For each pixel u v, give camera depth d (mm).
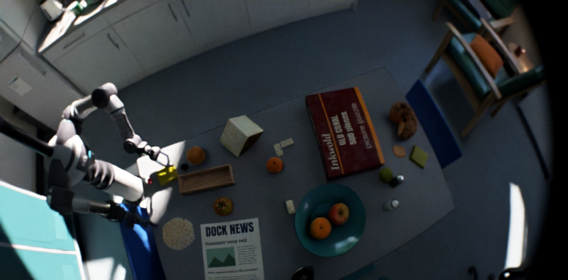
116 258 1724
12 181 1690
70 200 728
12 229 1147
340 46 1901
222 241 904
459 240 1138
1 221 1080
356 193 848
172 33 1814
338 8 2012
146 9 1539
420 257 1215
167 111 2050
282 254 842
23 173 1867
